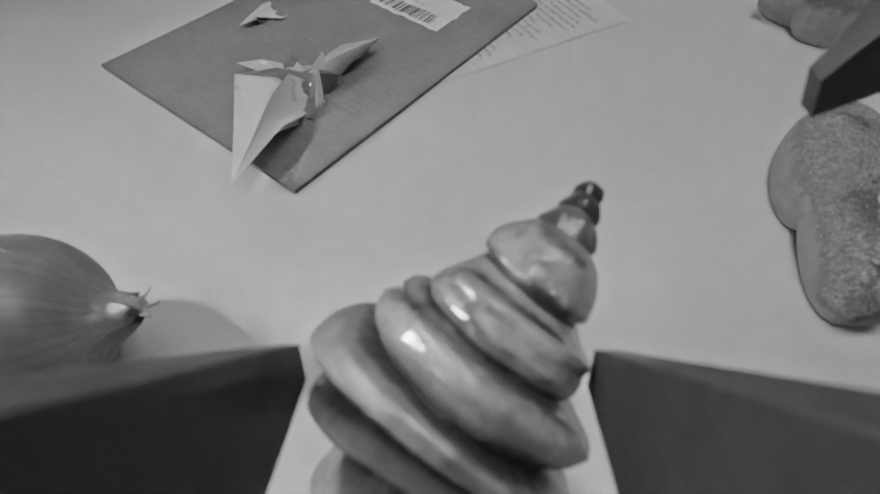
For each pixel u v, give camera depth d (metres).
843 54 0.110
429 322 0.102
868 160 0.284
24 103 0.366
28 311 0.191
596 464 0.229
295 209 0.314
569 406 0.118
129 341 0.258
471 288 0.108
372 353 0.104
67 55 0.402
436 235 0.305
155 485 0.059
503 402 0.094
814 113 0.120
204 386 0.070
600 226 0.312
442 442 0.089
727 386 0.059
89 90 0.377
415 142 0.353
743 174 0.343
